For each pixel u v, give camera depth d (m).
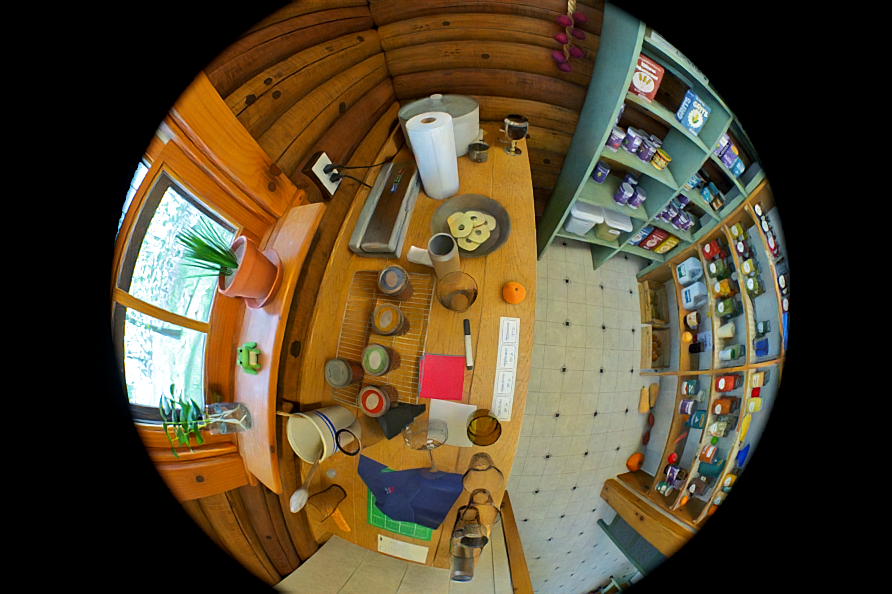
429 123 0.413
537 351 1.350
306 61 0.184
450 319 0.557
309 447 0.379
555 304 1.423
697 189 0.457
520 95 0.598
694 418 0.543
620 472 0.950
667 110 0.253
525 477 1.094
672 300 1.118
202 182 0.143
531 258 0.581
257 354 0.267
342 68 0.316
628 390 1.164
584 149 0.636
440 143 0.452
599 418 1.147
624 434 1.061
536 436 1.183
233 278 0.218
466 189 0.675
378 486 0.424
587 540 0.719
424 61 0.476
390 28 0.285
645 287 1.261
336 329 0.582
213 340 0.231
